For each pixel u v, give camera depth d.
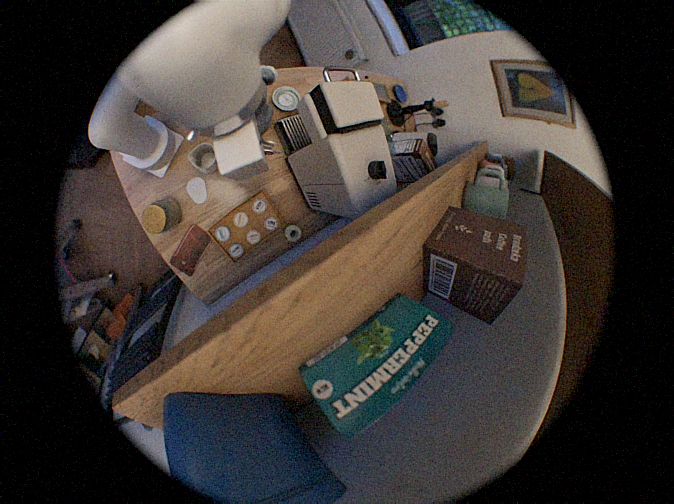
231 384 0.081
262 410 0.083
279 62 0.782
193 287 0.389
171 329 0.394
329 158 0.280
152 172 0.220
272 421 0.077
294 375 0.119
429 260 0.179
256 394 0.097
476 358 0.145
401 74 0.563
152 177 0.227
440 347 0.102
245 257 0.478
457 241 0.152
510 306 0.169
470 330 0.183
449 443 0.067
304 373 0.110
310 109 0.226
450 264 0.152
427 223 0.167
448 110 0.541
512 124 0.309
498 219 0.140
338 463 0.085
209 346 0.066
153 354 0.198
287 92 0.350
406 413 0.128
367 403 0.080
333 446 0.110
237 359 0.079
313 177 0.376
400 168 0.517
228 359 0.075
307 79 0.365
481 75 0.260
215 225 0.387
